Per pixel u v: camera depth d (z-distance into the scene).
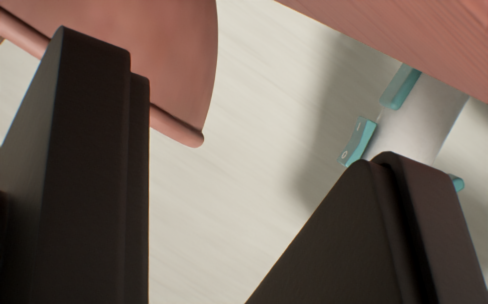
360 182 0.078
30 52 0.160
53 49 0.070
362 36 0.253
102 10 0.168
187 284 0.650
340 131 0.656
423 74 0.539
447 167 0.677
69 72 0.065
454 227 0.074
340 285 0.075
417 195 0.075
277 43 0.638
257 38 0.634
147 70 0.177
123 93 0.066
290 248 0.085
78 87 0.064
